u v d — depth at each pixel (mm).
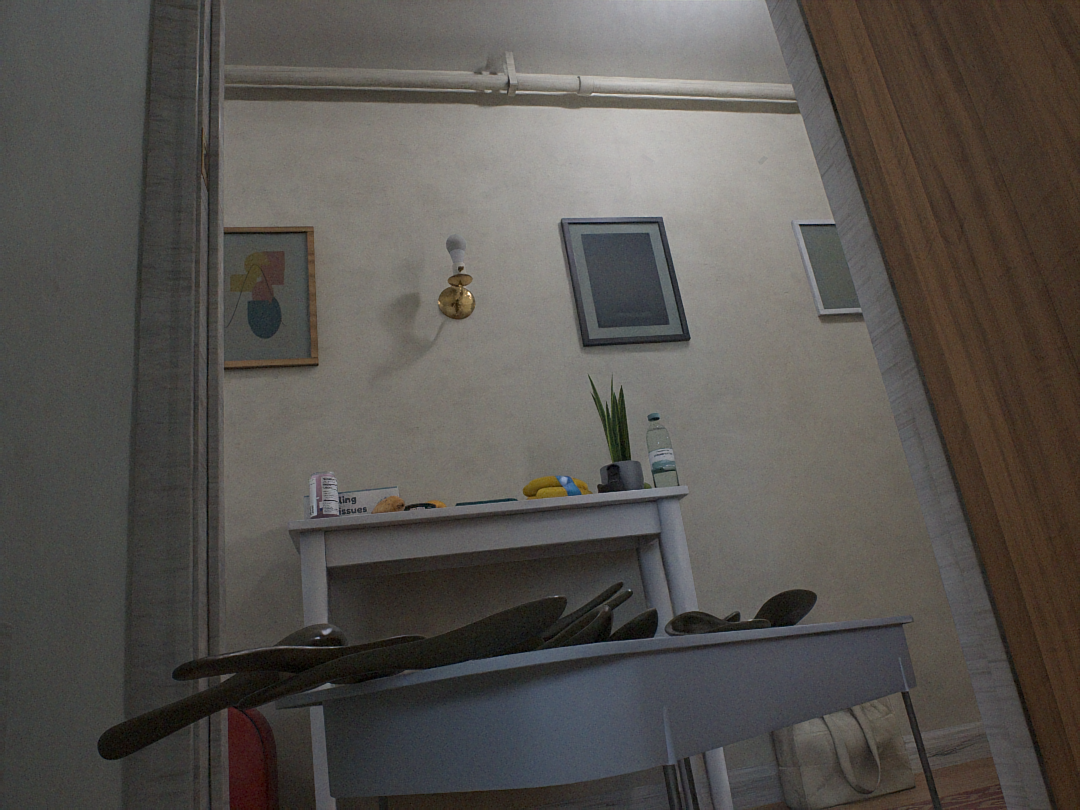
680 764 1971
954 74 834
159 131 829
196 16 897
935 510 976
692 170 2742
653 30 2645
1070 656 742
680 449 2355
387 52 2574
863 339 2630
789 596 528
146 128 815
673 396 2413
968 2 805
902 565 2362
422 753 348
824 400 2514
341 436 2169
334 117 2533
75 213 580
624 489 2067
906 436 1021
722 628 428
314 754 1644
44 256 514
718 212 2699
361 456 2160
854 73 1004
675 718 336
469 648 315
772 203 2760
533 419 2297
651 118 2790
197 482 724
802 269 2683
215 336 817
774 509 2345
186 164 826
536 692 315
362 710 378
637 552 2164
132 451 696
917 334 927
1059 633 753
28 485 466
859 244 1090
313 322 2250
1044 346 748
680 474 2326
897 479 2465
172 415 731
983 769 2017
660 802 1981
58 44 559
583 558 2180
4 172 457
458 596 2078
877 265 1039
